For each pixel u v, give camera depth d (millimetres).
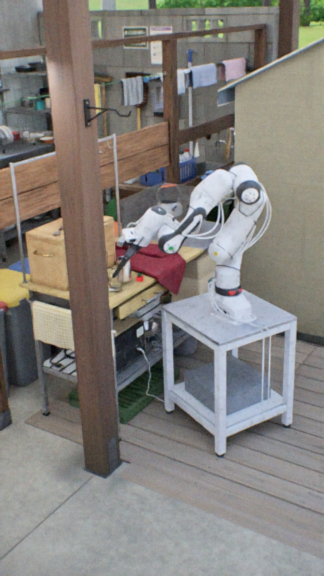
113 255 3389
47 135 6339
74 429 3394
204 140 5739
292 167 3845
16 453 3243
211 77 4823
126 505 2889
